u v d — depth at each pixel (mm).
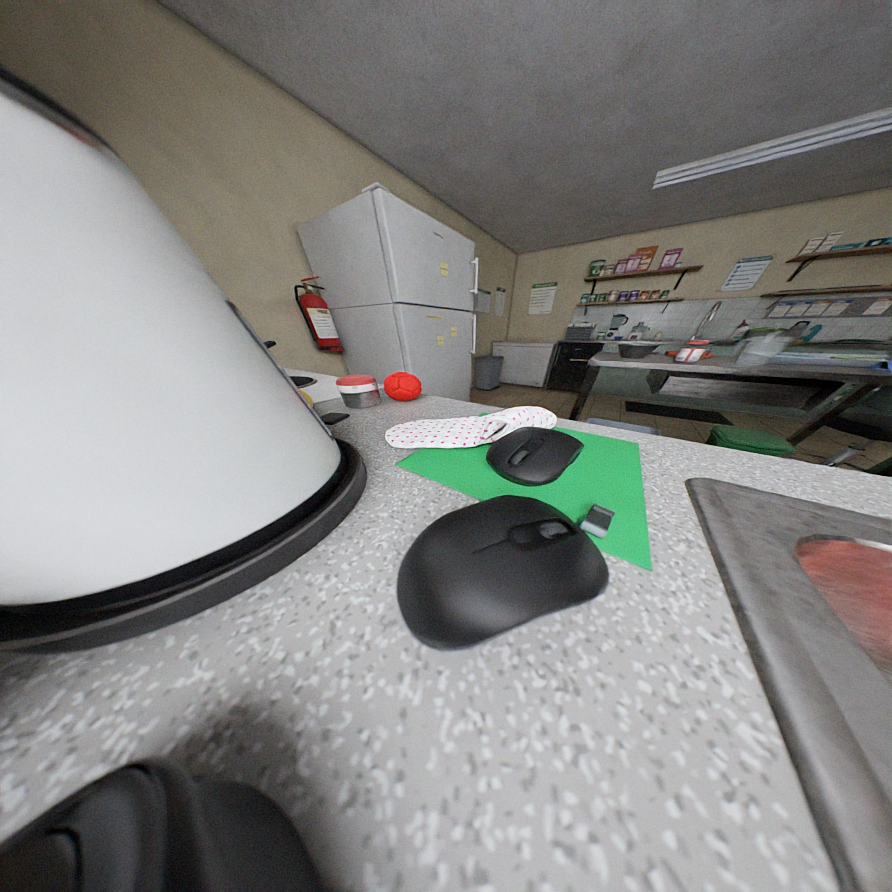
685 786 60
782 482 179
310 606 100
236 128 918
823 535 132
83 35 653
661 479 183
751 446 1014
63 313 57
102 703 74
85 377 61
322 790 60
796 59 873
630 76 929
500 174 1508
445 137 1218
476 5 725
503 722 70
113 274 64
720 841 53
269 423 106
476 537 98
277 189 1071
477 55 856
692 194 1738
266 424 104
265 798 57
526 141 1246
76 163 60
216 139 890
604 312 2922
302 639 89
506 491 168
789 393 803
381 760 64
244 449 96
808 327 2175
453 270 1305
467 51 844
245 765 63
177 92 793
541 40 813
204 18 752
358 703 74
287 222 1141
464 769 62
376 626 93
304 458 124
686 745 66
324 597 103
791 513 146
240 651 86
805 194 1744
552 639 89
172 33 750
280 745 66
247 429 97
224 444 90
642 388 2738
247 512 101
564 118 1112
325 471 140
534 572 85
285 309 1265
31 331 54
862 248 1723
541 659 83
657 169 1467
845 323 2059
